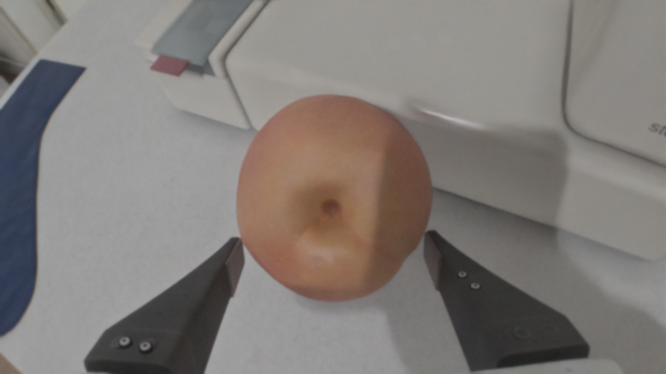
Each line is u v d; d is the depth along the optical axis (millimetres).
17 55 1341
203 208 260
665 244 182
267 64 210
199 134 290
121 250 251
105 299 235
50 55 366
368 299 223
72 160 292
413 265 230
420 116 188
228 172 271
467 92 188
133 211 264
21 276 245
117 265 246
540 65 193
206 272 126
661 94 123
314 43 213
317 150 121
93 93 326
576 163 168
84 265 248
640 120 138
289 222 128
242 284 233
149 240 252
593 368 72
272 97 226
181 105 285
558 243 226
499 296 106
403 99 190
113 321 228
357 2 227
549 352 83
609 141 157
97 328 226
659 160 151
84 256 251
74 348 221
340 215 134
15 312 232
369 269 130
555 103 181
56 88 335
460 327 112
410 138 139
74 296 238
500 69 193
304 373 207
